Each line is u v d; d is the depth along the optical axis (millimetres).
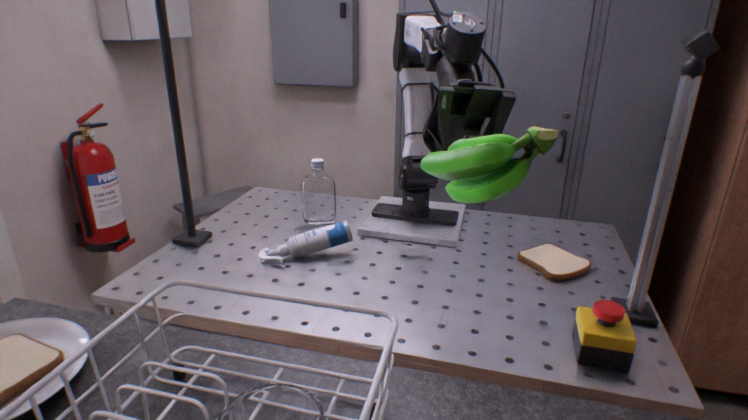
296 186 2404
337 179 2333
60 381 520
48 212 1630
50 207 1636
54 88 1606
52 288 1675
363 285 865
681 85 648
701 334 1636
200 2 2192
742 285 1545
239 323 532
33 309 671
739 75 1462
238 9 2159
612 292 847
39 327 608
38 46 1534
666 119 1476
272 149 2365
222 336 617
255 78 2255
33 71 1526
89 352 430
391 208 1146
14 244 1520
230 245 1025
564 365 667
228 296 828
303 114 2258
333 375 518
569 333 735
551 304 810
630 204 1593
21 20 1470
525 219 1156
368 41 2063
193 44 2274
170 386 532
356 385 536
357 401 513
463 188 638
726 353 1637
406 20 989
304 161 2344
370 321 762
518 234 1075
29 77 1514
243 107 2324
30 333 601
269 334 747
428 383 539
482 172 603
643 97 1471
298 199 1275
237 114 2346
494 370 657
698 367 1680
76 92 1694
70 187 1709
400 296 831
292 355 583
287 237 1053
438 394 524
